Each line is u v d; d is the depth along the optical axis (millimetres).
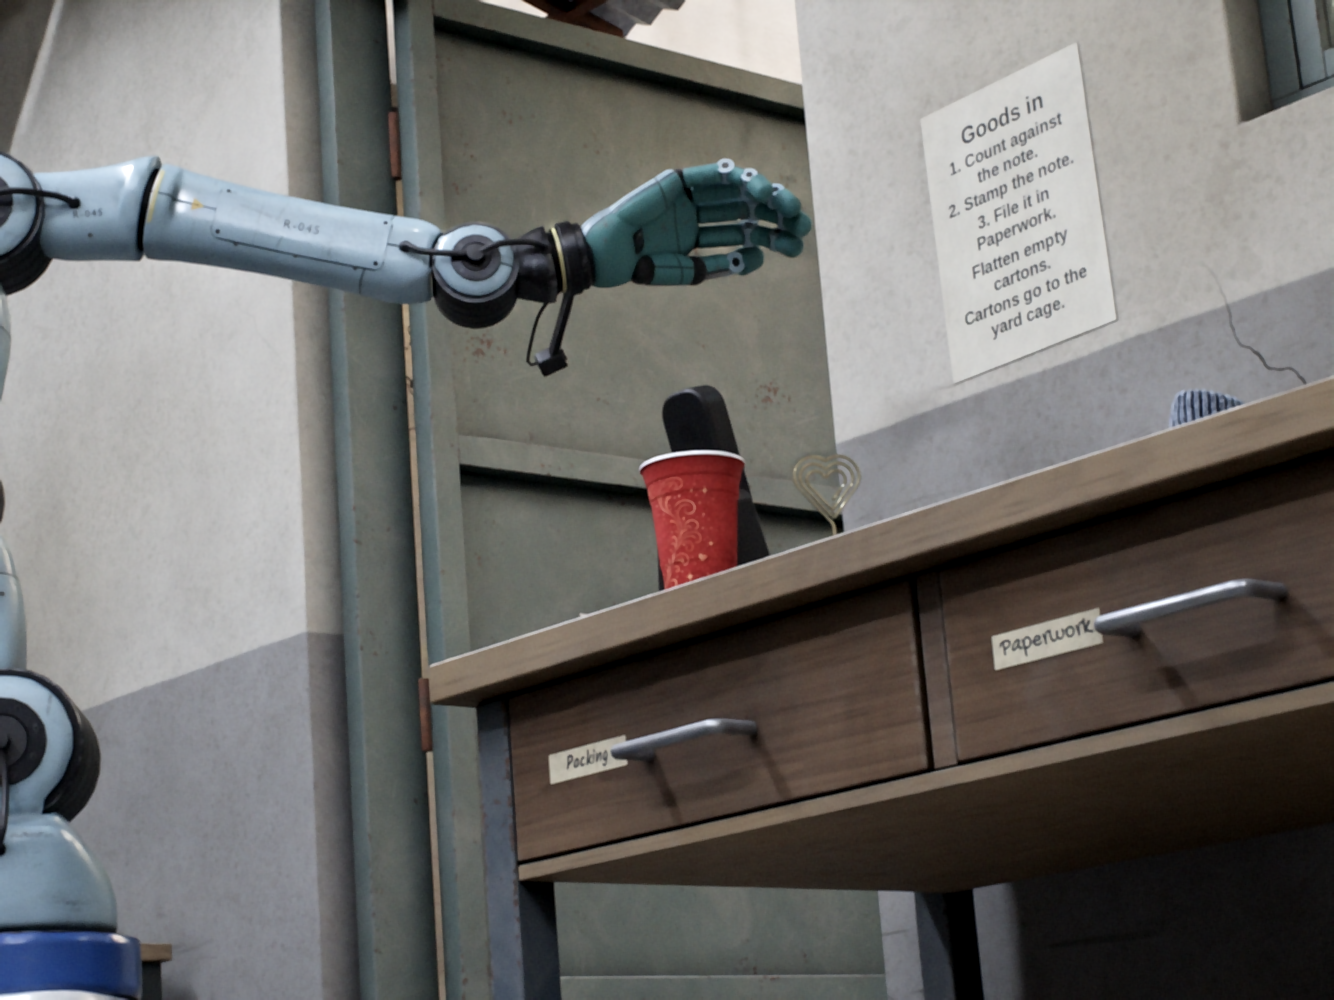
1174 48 2494
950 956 2453
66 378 3947
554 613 3625
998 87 2649
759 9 5805
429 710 3466
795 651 1951
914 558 1837
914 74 2738
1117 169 2528
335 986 3330
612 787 2082
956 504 1810
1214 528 1689
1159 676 1708
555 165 3817
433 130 3650
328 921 3346
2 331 2442
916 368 2690
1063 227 2568
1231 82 2441
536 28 3811
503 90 3790
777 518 3919
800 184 4114
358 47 3661
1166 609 1660
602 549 3703
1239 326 2404
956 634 1838
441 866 3413
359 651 3430
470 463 3556
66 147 4024
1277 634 1646
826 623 1931
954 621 1841
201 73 3762
